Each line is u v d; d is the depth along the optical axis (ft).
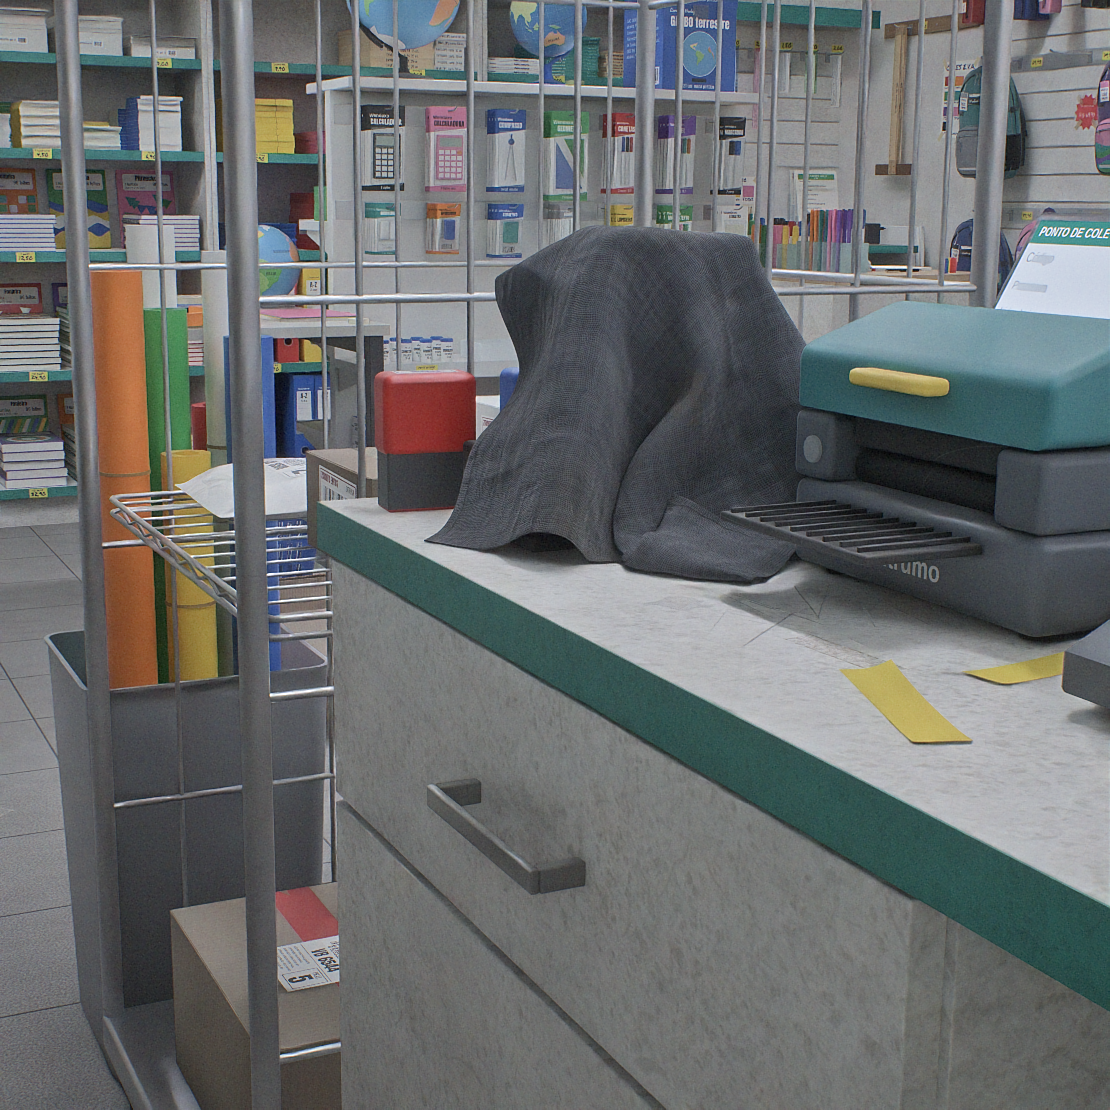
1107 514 2.425
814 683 2.244
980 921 1.706
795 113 23.448
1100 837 1.707
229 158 3.938
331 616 4.338
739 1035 2.176
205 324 6.947
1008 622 2.455
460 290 15.018
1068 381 2.350
